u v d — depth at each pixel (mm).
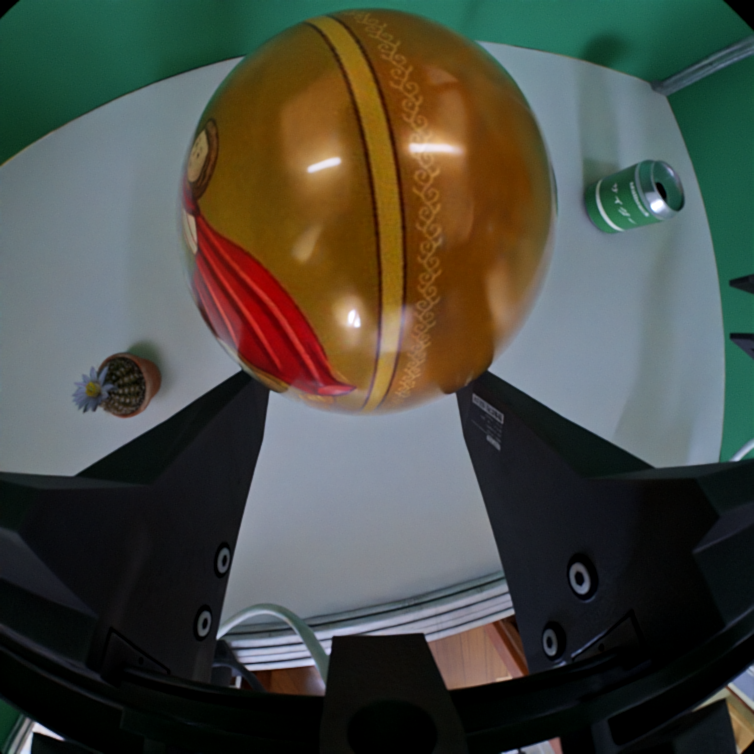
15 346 315
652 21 204
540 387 398
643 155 375
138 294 332
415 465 392
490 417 81
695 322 421
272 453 372
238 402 79
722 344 436
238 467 81
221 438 72
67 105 249
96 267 320
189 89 301
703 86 277
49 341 322
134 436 352
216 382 356
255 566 388
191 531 60
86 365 334
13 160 272
